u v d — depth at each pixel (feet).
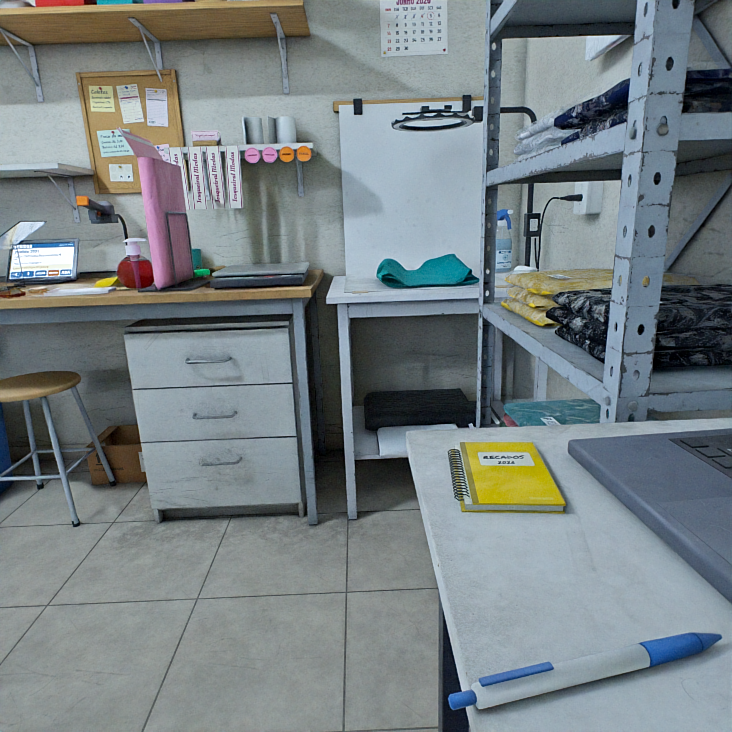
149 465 5.558
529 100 6.216
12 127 6.346
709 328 2.127
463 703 0.760
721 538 1.054
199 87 6.274
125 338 5.188
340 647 4.032
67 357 7.121
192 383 5.327
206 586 4.767
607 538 1.162
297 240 6.775
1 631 4.318
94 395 7.273
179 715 3.519
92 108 6.284
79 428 7.398
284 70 6.157
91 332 7.037
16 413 7.318
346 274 6.545
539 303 3.041
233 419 5.440
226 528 5.666
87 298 4.860
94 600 4.639
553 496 1.291
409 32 6.164
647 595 0.986
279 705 3.566
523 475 1.400
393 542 5.316
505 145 6.523
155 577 4.915
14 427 7.373
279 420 5.455
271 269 5.322
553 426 1.782
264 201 6.638
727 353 2.132
